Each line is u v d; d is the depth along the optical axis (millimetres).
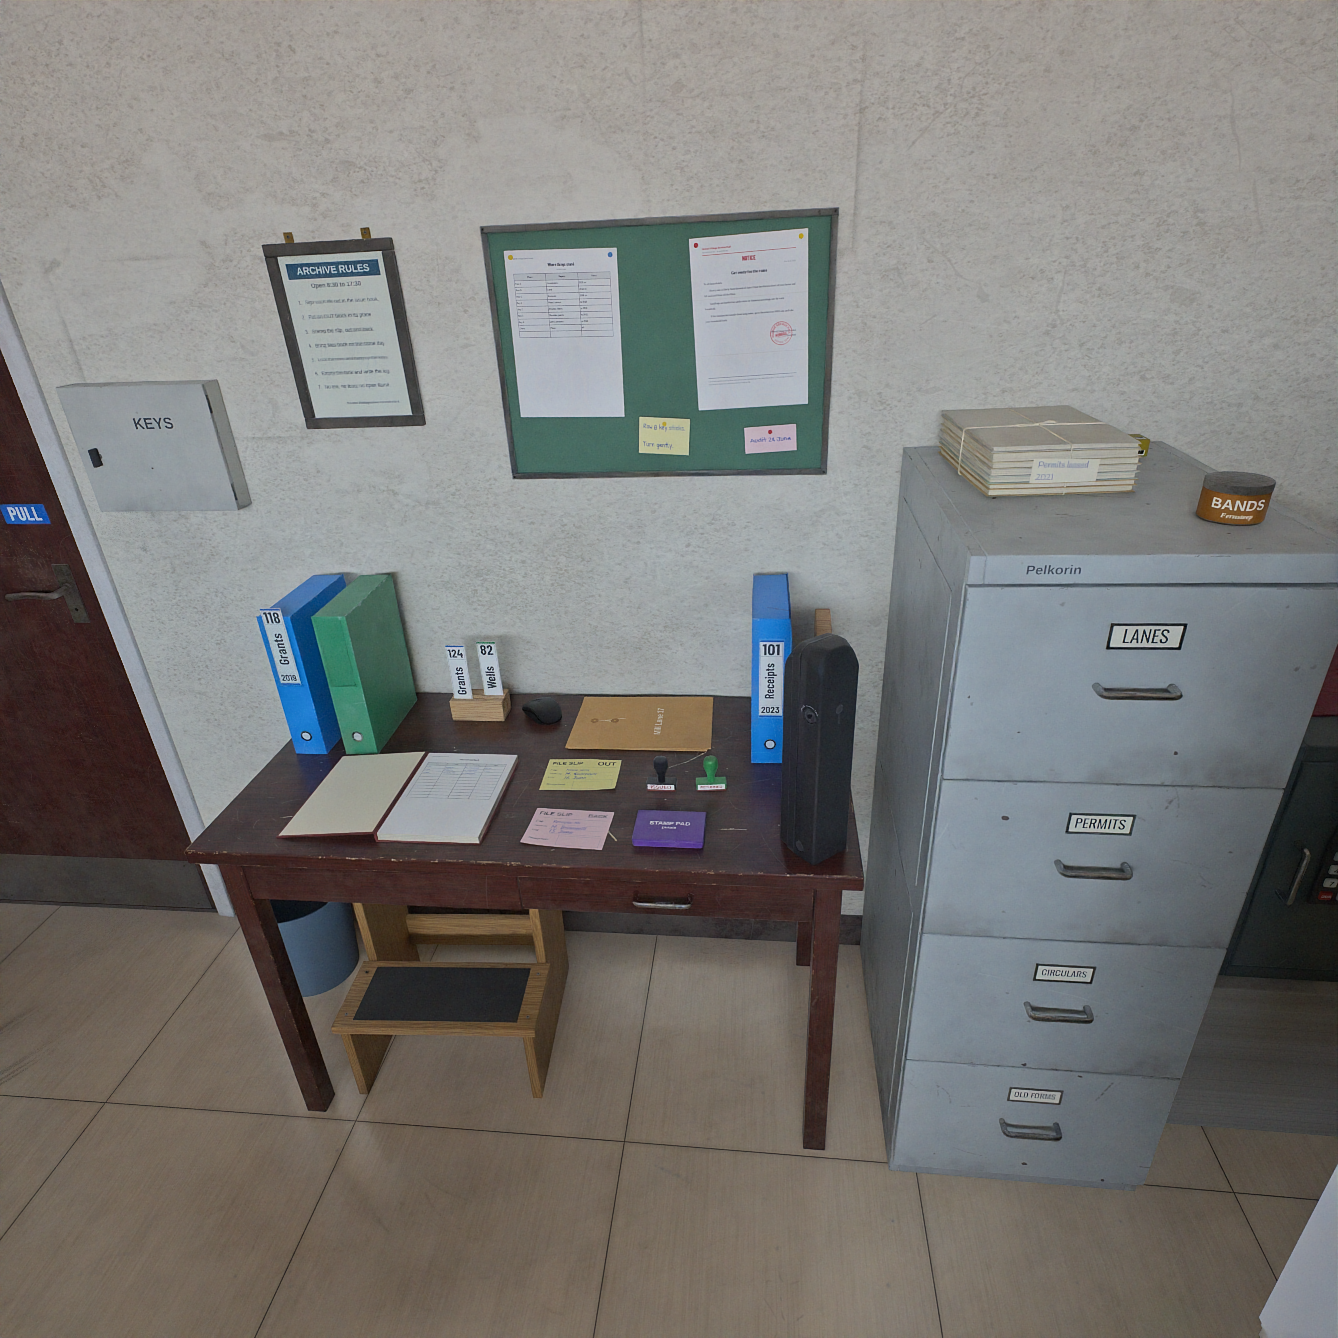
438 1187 1719
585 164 1480
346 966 2209
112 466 1786
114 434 1752
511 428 1697
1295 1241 1564
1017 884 1316
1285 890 1500
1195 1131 1755
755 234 1489
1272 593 1062
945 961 1406
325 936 2112
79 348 1734
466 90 1449
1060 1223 1606
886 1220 1623
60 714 2190
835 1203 1655
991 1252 1566
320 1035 2064
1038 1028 1453
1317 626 1075
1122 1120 1534
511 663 1967
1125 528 1148
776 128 1425
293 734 1766
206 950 2335
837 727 1295
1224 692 1130
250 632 2007
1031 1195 1654
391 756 1736
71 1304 1562
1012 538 1133
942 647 1237
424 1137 1816
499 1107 1870
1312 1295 658
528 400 1668
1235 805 1208
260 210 1574
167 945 2359
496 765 1683
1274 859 1473
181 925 2427
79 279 1670
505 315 1600
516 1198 1691
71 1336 1516
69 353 1741
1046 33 1329
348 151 1513
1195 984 1368
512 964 1935
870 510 1707
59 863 2446
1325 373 1505
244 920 1620
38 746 2249
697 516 1753
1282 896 1486
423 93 1459
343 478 1801
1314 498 1604
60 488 1872
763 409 1627
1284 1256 1542
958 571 1148
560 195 1507
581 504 1769
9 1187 1764
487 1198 1694
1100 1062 1473
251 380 1725
